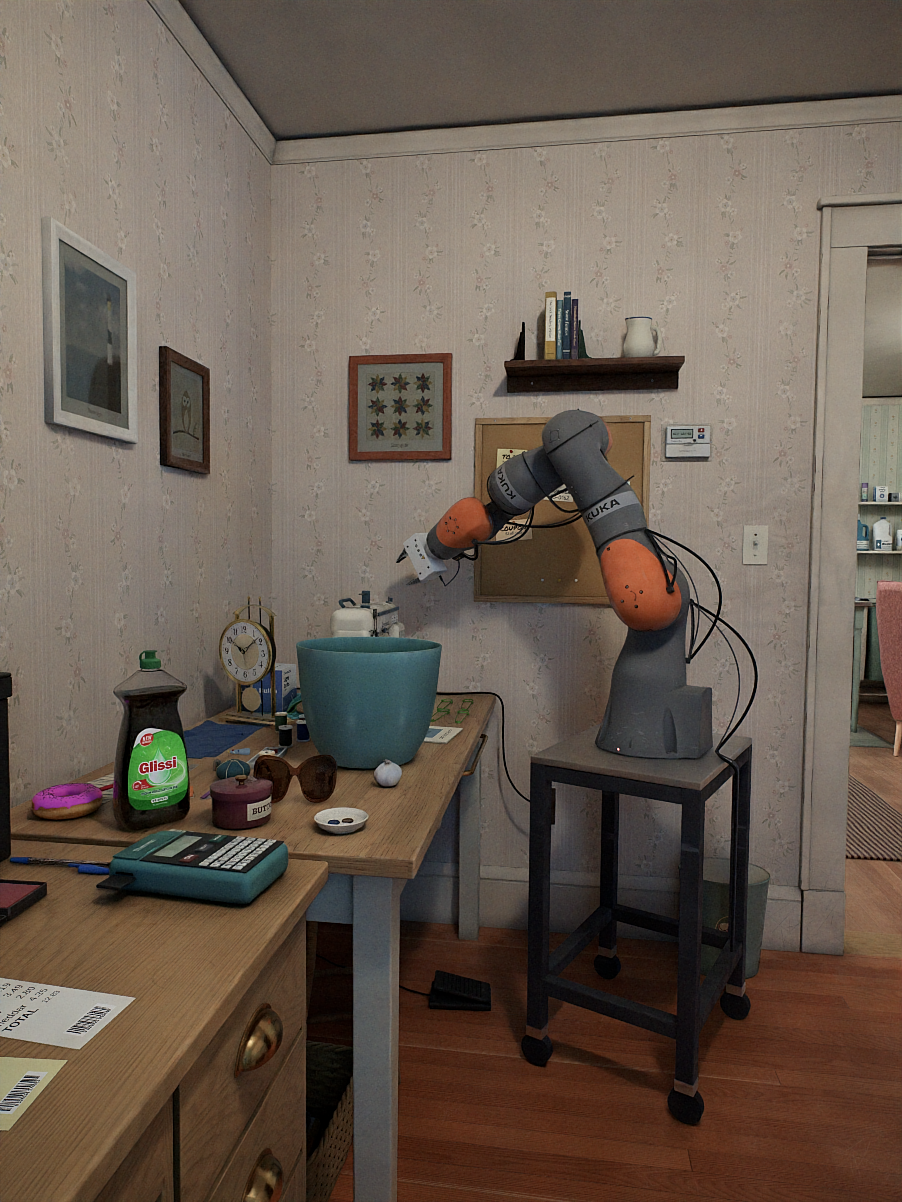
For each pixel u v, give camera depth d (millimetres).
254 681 1921
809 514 2289
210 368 2084
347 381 2477
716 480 2324
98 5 1567
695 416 2323
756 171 2263
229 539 2220
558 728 2432
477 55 2039
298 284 2485
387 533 2483
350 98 2237
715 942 2008
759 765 2347
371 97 2231
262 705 1969
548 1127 1614
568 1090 1726
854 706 5265
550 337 2243
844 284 2227
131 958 800
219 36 1973
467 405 2424
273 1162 888
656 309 2324
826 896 2314
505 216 2377
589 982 2163
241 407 2286
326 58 2057
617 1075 1777
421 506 2462
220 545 2162
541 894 1777
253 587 2397
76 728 1535
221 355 2149
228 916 894
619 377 2332
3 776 1043
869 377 5646
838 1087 1743
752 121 2247
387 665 1493
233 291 2219
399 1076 1736
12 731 1356
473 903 2385
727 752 1820
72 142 1493
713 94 2203
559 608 2413
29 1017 696
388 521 2480
